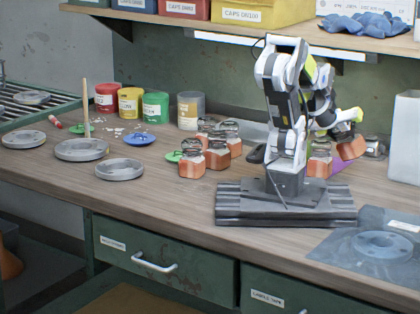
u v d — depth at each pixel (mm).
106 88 2504
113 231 1879
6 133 2318
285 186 1698
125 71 2633
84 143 2163
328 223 1678
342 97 2162
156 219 1746
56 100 2643
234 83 2372
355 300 1513
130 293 2652
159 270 1760
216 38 2099
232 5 2001
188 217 1739
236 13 2000
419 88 2017
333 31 1889
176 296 2646
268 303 1647
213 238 1658
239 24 2006
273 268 1582
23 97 2599
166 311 2541
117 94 2512
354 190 1890
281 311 1631
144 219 1770
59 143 2158
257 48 2283
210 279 1729
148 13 2179
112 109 2515
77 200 1894
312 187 1758
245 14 1985
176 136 2290
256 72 1559
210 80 2424
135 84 2623
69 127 2374
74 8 2339
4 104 2623
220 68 2387
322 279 1515
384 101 2088
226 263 1685
